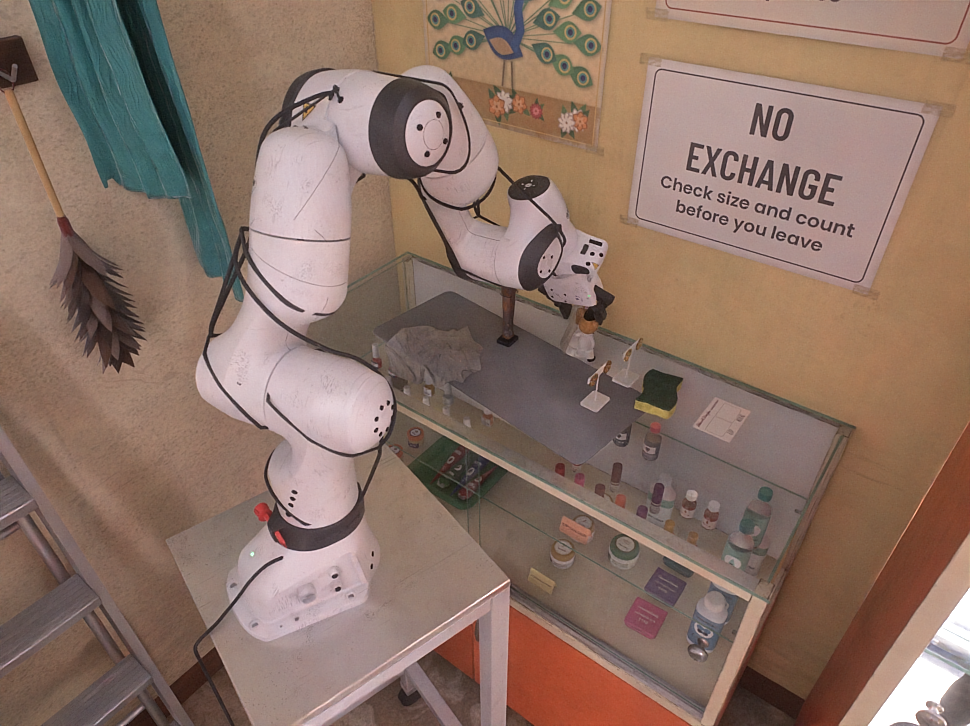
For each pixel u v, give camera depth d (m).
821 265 1.136
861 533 1.358
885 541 1.334
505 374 1.365
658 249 1.317
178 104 1.048
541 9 1.211
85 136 1.090
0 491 1.098
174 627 1.672
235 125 1.296
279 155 0.697
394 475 1.171
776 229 1.152
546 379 1.352
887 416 1.203
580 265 1.157
